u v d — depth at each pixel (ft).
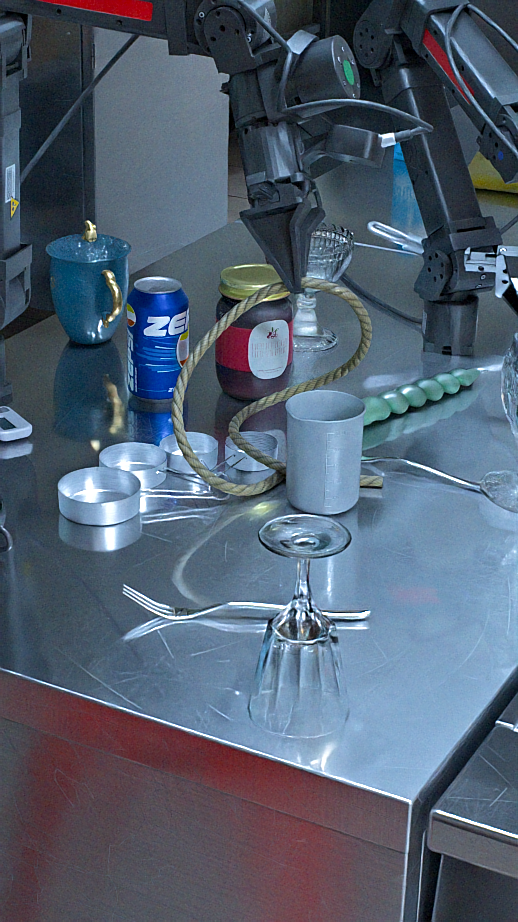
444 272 6.249
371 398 5.837
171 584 4.845
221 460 5.582
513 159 5.775
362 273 7.265
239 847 4.275
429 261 6.320
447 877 4.161
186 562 4.962
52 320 6.686
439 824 3.981
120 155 13.264
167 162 13.904
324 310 6.853
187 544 5.060
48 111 12.996
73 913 4.649
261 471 5.515
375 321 6.755
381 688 4.387
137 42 13.128
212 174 14.596
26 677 4.398
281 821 4.179
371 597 4.804
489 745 4.227
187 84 13.914
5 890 4.745
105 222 13.283
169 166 13.945
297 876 4.219
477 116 5.973
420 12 6.140
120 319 6.463
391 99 6.407
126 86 13.127
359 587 4.853
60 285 6.320
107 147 13.079
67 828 4.539
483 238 6.277
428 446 5.715
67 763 4.451
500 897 4.107
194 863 4.367
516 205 8.202
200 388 6.113
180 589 4.820
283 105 5.171
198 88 14.081
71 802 4.497
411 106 6.324
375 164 5.216
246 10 5.049
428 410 5.983
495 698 4.372
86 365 6.282
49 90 12.924
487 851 3.945
